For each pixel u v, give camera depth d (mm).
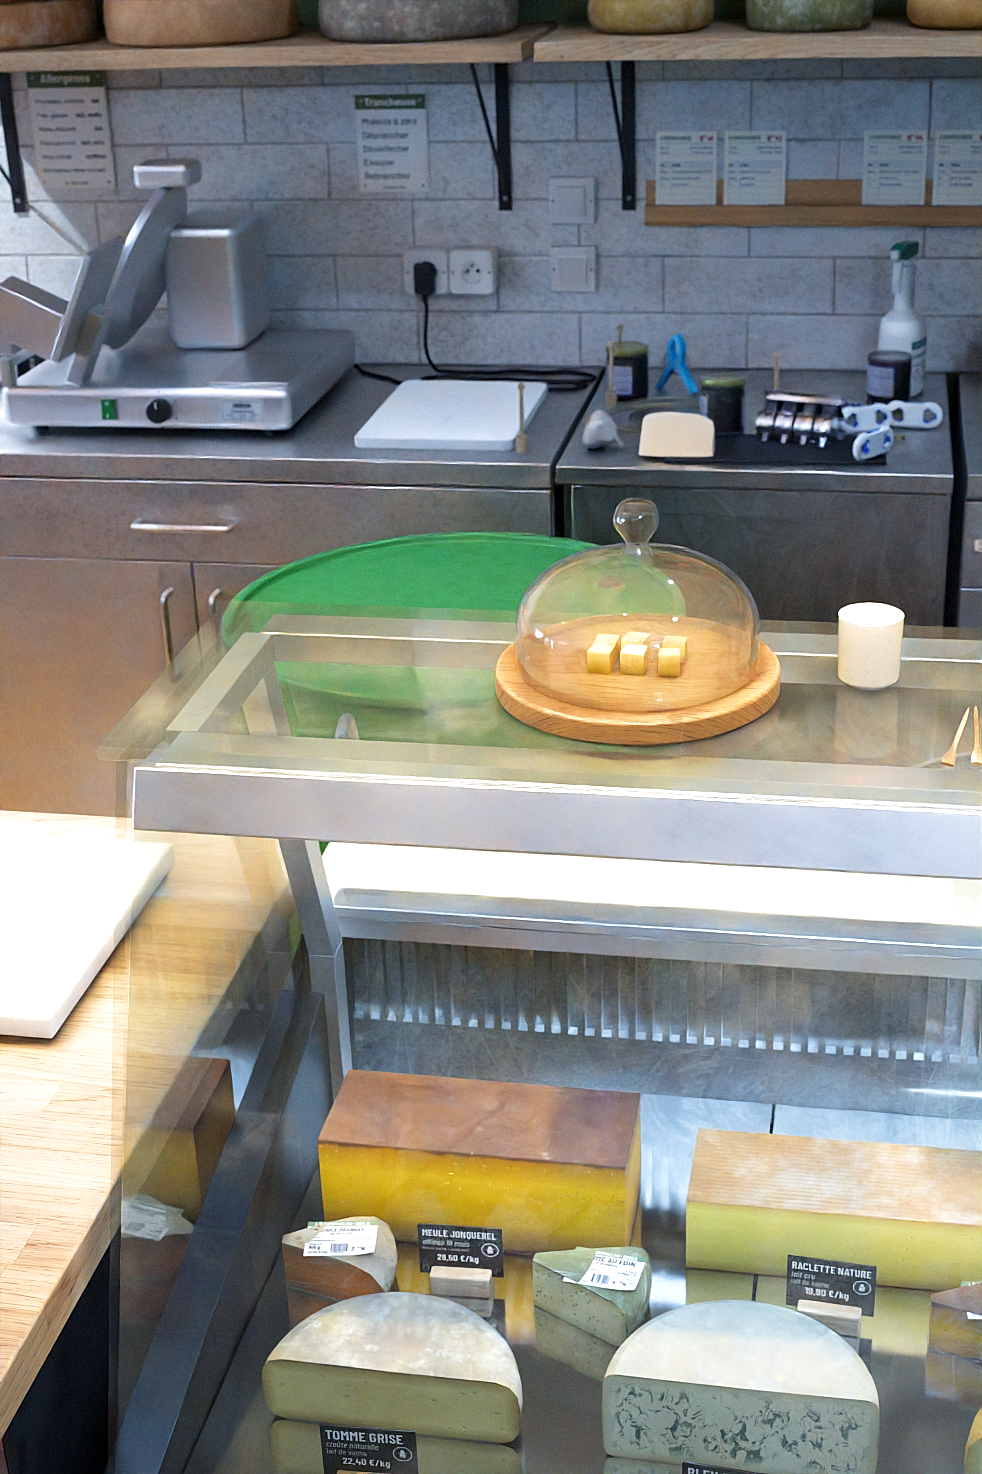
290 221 3568
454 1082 1722
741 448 3069
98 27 3492
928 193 3335
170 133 3542
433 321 3597
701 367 3540
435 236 3530
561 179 3435
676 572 3080
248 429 3281
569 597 2570
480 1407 1455
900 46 2916
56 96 3547
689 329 3515
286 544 3184
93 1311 1472
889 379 3214
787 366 3510
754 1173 1639
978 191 3316
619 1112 1674
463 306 3575
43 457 3200
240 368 3285
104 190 3609
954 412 3494
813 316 3464
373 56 3066
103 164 3584
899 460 3001
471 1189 1644
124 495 3201
